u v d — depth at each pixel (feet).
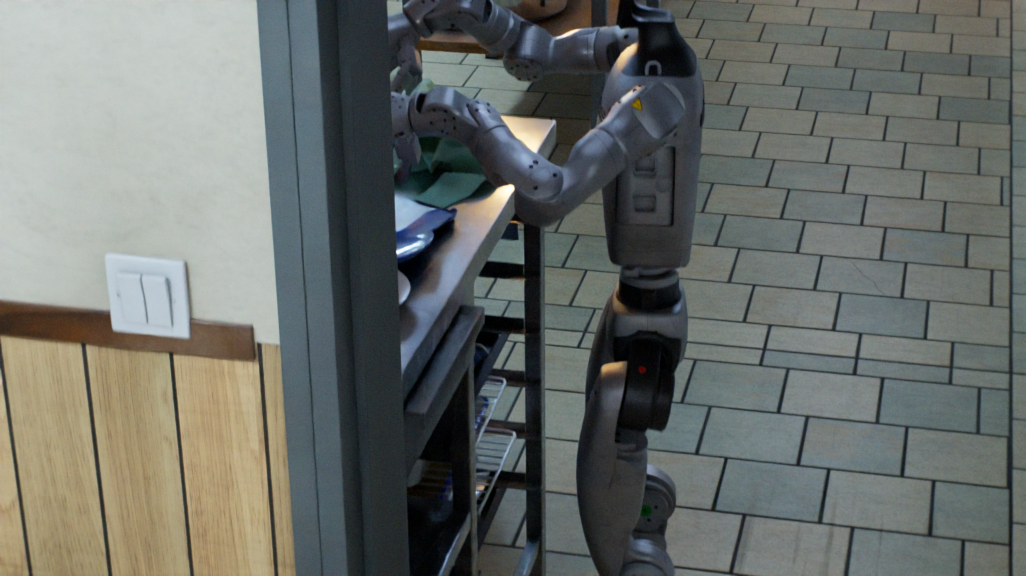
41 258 6.480
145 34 6.038
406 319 8.028
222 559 6.824
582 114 18.676
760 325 14.499
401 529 7.328
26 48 6.160
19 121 6.279
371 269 6.633
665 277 9.069
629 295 9.105
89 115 6.207
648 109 8.256
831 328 14.437
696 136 8.560
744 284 15.168
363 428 6.628
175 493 6.755
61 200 6.366
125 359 6.570
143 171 6.245
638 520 10.027
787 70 19.786
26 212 6.418
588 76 19.683
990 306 14.753
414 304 8.156
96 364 6.607
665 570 9.348
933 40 20.582
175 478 6.728
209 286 6.367
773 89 19.250
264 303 6.343
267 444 6.581
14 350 6.666
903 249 15.713
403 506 7.327
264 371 6.457
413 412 7.647
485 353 10.320
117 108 6.172
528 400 10.788
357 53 6.131
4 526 7.000
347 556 6.654
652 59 8.568
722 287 15.108
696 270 15.402
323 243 6.158
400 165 8.530
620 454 9.016
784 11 21.585
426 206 9.116
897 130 18.168
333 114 6.072
